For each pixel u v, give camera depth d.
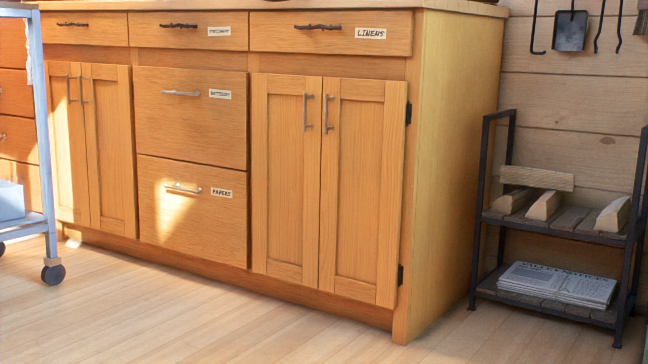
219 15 1.757
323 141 1.638
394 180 1.543
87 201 2.228
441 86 1.595
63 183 2.300
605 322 1.660
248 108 1.772
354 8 1.541
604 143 1.850
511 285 1.808
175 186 1.955
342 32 1.553
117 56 2.043
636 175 1.560
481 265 2.079
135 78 1.986
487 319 1.804
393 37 1.480
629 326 1.785
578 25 1.798
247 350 1.591
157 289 1.965
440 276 1.775
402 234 1.578
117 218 2.166
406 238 1.574
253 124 1.757
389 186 1.554
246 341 1.638
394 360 1.558
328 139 1.628
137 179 2.092
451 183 1.748
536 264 1.952
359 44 1.532
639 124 1.792
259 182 1.781
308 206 1.701
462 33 1.663
